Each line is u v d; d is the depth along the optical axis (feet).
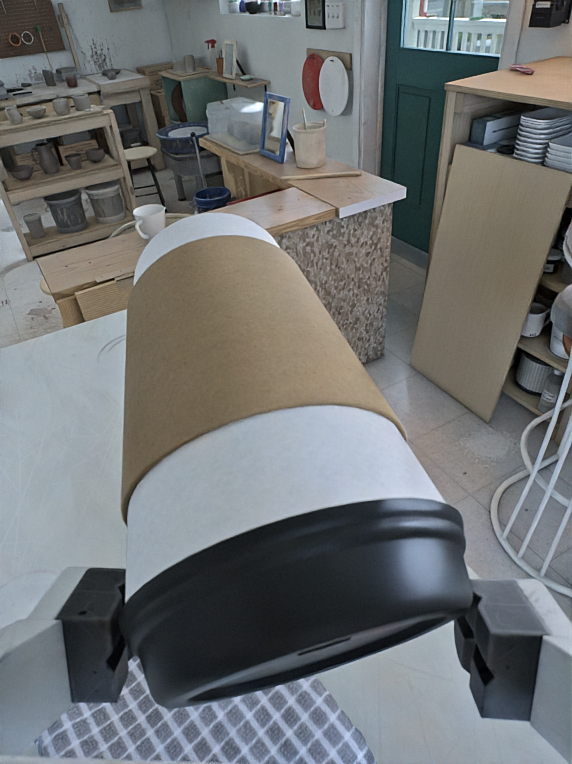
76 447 1.905
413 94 9.245
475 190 5.909
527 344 6.191
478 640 0.302
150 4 16.063
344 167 7.085
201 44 14.893
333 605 0.231
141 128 17.735
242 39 12.803
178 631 0.249
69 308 5.023
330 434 0.285
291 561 0.239
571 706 0.270
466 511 5.670
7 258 12.117
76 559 1.535
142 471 0.305
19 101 13.753
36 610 0.301
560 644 0.274
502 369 6.233
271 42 11.740
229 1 12.848
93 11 15.481
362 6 8.910
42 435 1.973
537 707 0.289
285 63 11.553
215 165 13.269
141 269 0.445
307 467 0.266
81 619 0.294
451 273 6.541
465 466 6.156
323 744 0.934
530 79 5.544
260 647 0.228
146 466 0.303
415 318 8.696
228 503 0.259
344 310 7.036
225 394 0.299
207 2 13.686
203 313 0.350
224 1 13.207
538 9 6.089
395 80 9.471
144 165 16.242
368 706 1.172
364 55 9.306
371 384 0.347
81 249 5.709
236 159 7.948
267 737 0.947
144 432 0.319
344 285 6.799
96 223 12.474
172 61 17.146
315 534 0.242
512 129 5.992
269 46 11.869
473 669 0.310
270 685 0.360
